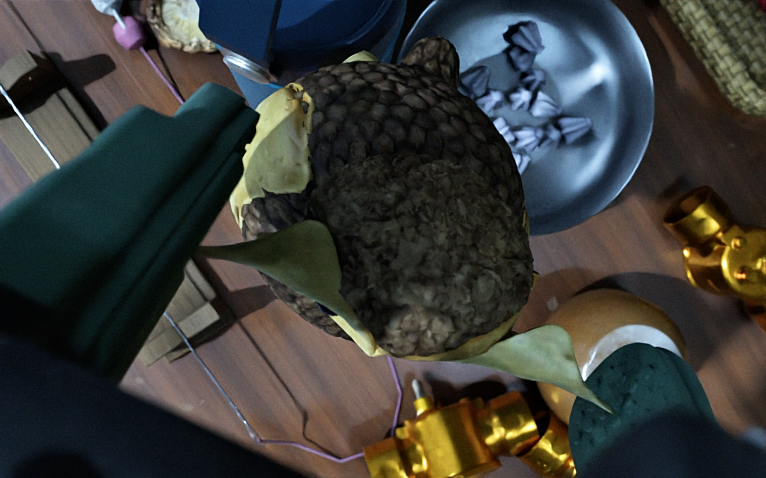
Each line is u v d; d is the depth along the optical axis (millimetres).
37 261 60
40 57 342
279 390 385
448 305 115
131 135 85
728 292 375
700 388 127
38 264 60
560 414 353
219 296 372
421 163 128
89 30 363
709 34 366
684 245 384
